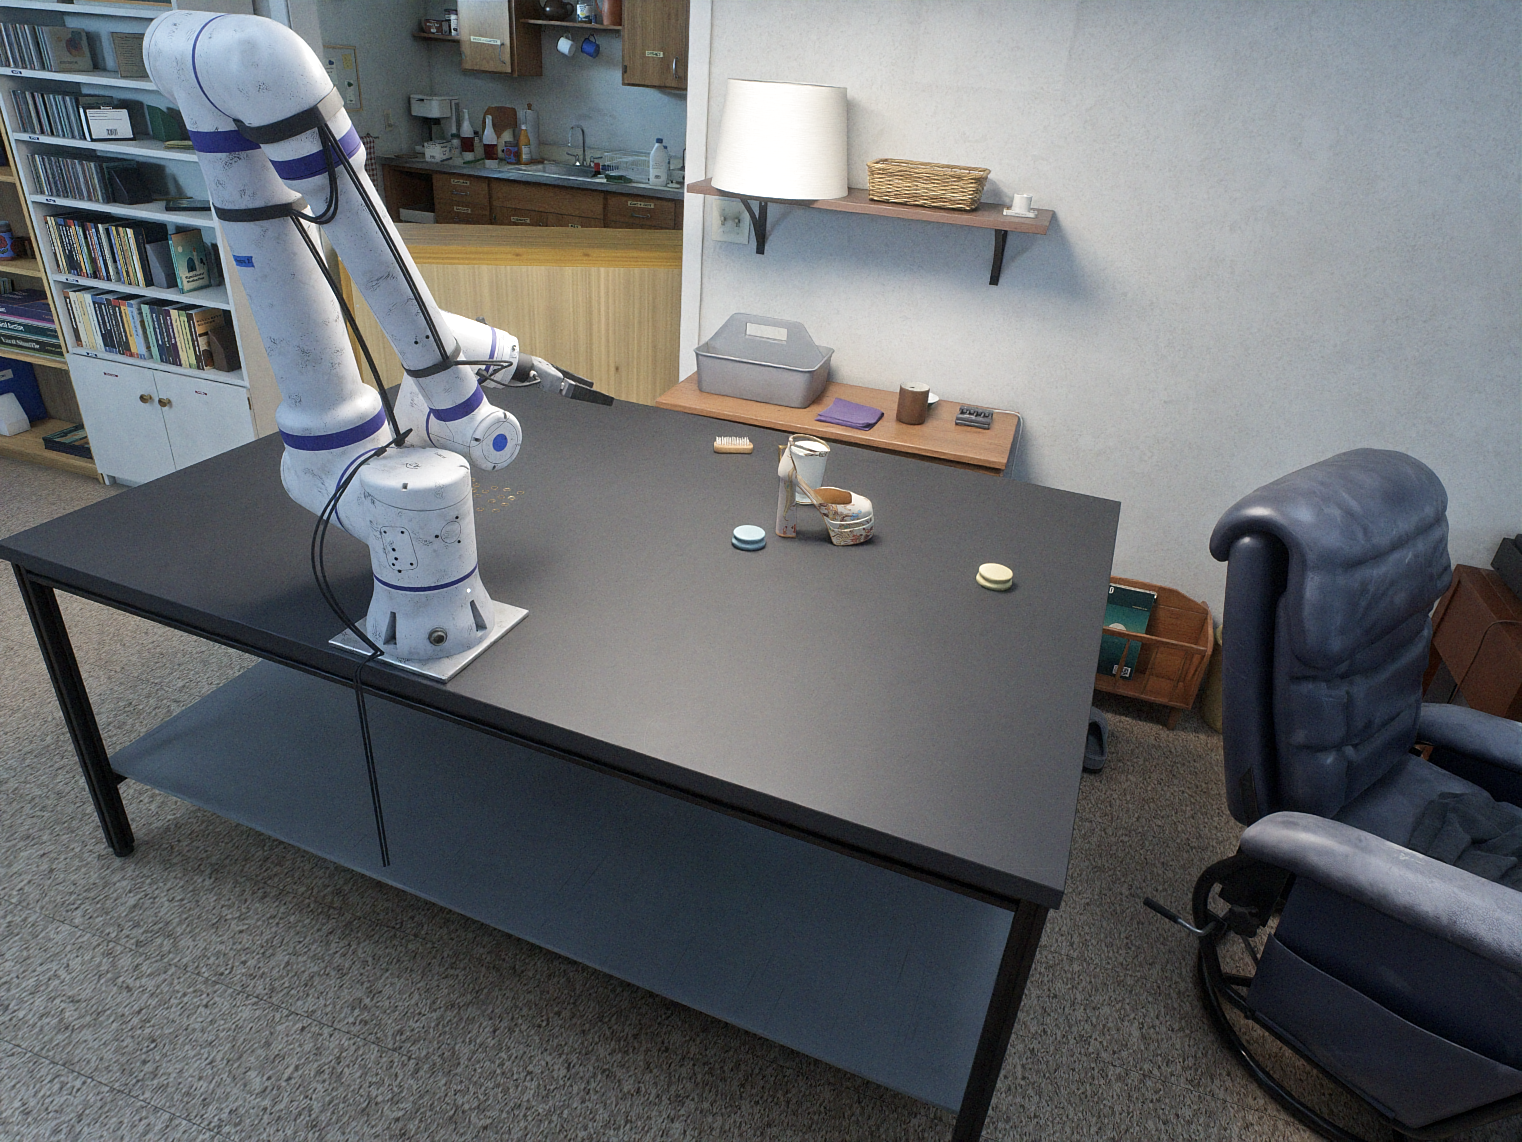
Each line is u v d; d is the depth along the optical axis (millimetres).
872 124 2569
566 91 5951
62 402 3992
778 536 1968
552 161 6147
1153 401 2650
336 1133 1618
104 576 1661
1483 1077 1462
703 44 2603
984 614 1746
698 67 2633
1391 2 2125
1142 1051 1855
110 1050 1720
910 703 1491
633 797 2049
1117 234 2498
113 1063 1699
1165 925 2133
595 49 5608
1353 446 2540
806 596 1761
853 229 2704
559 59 5879
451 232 3412
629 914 1776
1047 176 2491
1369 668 1656
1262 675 1661
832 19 2490
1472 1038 1491
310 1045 1753
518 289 3318
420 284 1363
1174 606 2709
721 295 2911
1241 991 1992
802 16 2509
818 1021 1606
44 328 3494
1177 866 2295
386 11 5691
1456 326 2350
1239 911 1712
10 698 2553
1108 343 2621
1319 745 1636
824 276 2787
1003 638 1678
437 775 2068
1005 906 1229
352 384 1467
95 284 3278
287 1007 1817
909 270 2704
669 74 5399
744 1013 1610
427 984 1880
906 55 2472
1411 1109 1570
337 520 1498
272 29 1110
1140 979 2002
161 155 2963
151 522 1843
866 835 1253
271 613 1594
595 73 5847
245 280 1340
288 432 1456
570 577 1764
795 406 2660
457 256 3221
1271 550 1612
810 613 1709
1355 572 1553
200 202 3200
